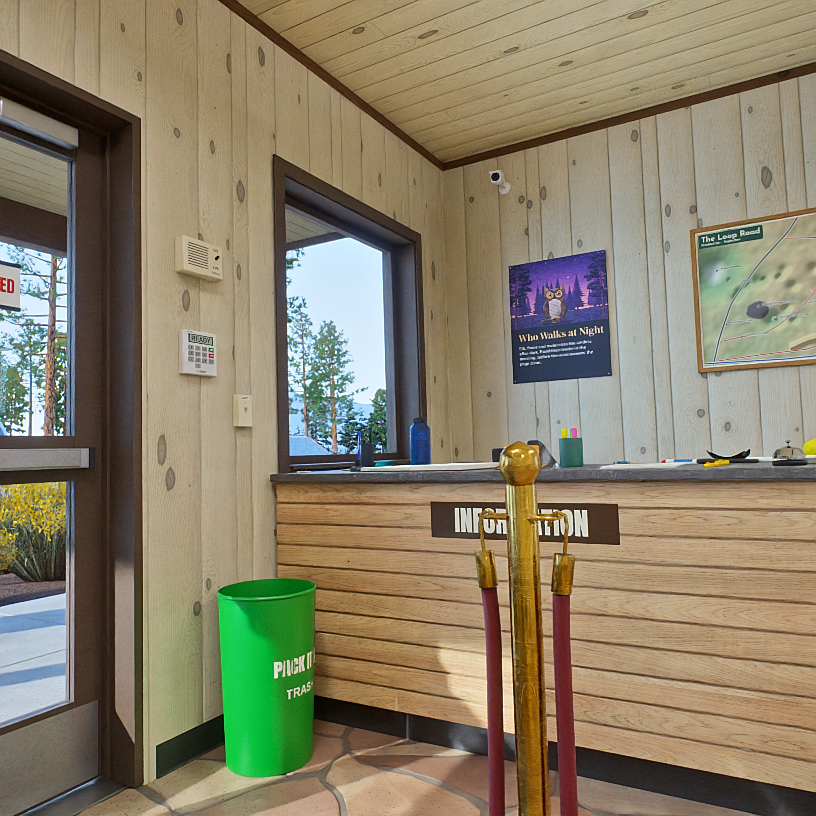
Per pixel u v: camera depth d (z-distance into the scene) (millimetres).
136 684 2045
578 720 1998
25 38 1861
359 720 2418
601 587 1981
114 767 2068
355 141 3289
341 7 2653
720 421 3283
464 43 2912
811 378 3099
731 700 1786
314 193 2987
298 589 2375
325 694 2449
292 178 2835
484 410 3916
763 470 1740
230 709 2115
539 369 3745
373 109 3428
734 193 3295
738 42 2965
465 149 3935
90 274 2152
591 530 1990
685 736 1838
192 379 2305
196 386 2319
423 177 3897
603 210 3616
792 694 1727
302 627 2152
